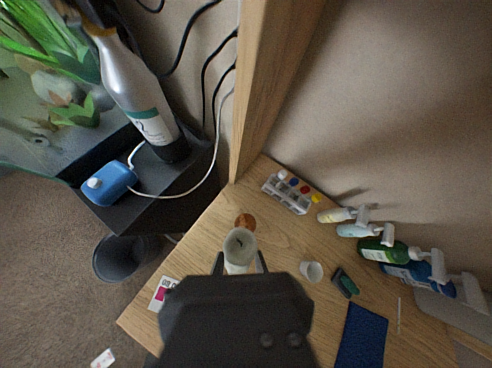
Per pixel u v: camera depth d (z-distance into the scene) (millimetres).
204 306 75
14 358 536
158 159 357
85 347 589
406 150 178
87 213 845
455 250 239
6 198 763
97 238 804
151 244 746
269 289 86
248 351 52
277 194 307
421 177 190
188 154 379
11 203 759
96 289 700
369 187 271
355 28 120
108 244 652
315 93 199
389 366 229
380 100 156
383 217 310
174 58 297
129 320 197
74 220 811
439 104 122
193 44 242
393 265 280
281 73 135
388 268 289
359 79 153
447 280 199
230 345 55
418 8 90
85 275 714
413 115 144
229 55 225
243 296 81
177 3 190
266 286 89
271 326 64
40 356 548
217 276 98
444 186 175
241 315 70
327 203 360
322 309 256
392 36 108
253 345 55
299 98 219
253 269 266
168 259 245
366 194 291
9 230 704
